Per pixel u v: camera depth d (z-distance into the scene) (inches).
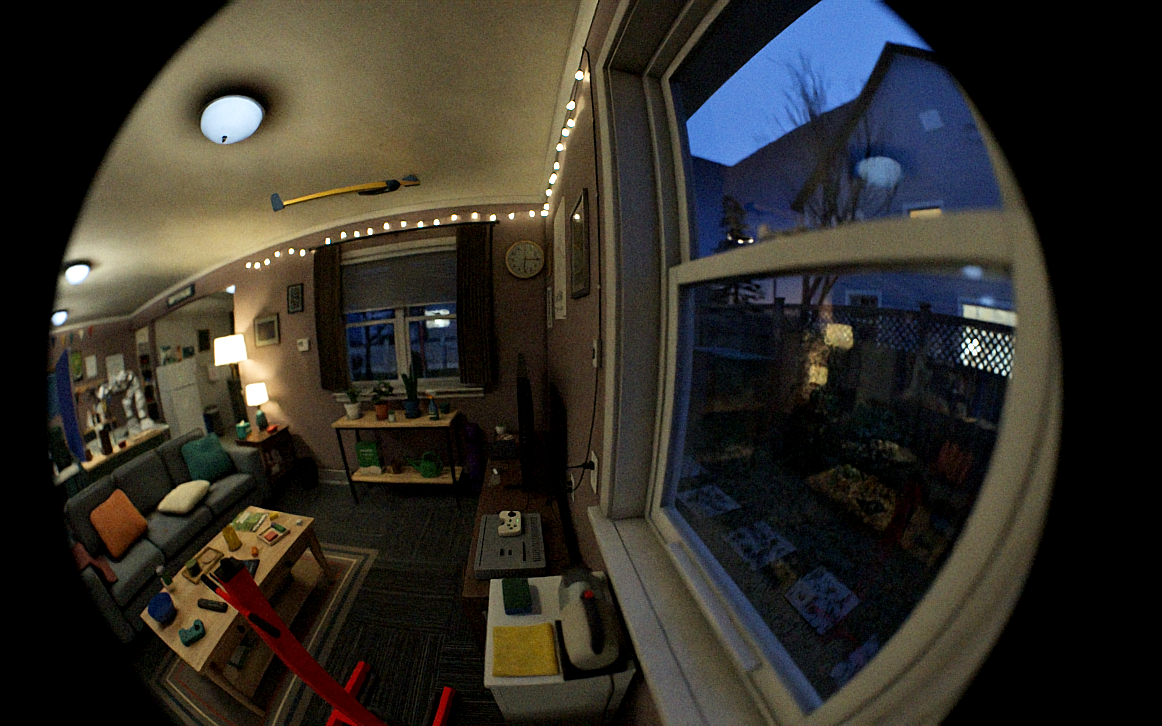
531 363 96.44
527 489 51.53
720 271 15.03
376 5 10.14
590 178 29.05
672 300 21.34
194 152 14.97
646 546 23.23
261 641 25.06
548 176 66.91
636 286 22.48
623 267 22.04
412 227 81.82
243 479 58.77
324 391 90.05
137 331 68.07
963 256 2.25
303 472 85.83
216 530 42.74
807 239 8.52
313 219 69.26
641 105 18.53
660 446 24.70
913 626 2.72
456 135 45.51
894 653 2.87
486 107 37.53
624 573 20.38
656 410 24.91
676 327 21.15
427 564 63.32
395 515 81.61
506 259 86.41
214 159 20.68
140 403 46.98
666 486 24.23
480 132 45.68
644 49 13.98
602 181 24.84
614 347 23.83
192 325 101.15
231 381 140.71
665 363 23.26
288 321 82.27
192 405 93.06
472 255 83.24
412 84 27.53
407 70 24.01
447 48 21.47
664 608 16.58
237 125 15.33
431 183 66.38
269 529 41.21
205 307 111.45
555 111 39.89
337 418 92.84
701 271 16.99
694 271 17.80
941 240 2.87
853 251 6.47
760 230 11.53
